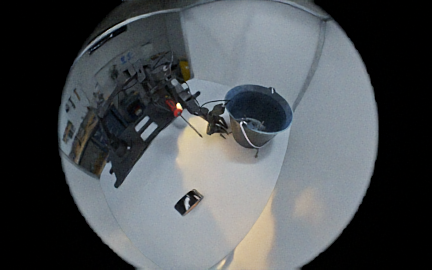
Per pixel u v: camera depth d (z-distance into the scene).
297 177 0.260
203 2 0.271
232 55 0.628
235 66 0.695
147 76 0.239
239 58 0.621
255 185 0.421
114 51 0.743
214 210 0.362
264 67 0.571
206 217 0.341
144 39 1.207
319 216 0.066
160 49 1.784
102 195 0.264
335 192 0.065
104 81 0.915
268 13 0.230
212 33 0.532
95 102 0.875
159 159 0.513
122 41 0.751
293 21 0.185
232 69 0.732
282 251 0.062
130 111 1.854
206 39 0.598
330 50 0.114
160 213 0.334
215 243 0.252
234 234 0.281
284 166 0.427
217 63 0.756
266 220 0.252
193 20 0.462
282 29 0.280
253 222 0.311
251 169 0.469
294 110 0.631
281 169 0.444
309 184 0.175
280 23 0.252
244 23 0.371
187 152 0.538
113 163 0.436
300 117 0.470
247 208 0.358
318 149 0.207
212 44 0.620
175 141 0.580
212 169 0.481
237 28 0.425
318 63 0.271
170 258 0.146
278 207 0.251
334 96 0.157
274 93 0.460
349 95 0.076
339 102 0.129
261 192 0.397
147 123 0.640
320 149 0.196
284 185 0.319
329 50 0.123
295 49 0.336
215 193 0.411
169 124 0.660
